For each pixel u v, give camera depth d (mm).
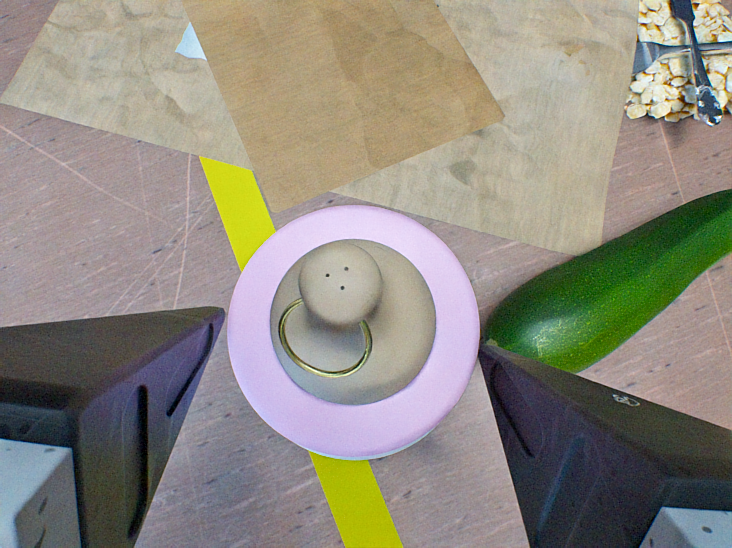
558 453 66
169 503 217
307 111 269
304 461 223
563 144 264
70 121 268
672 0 281
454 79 275
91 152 263
